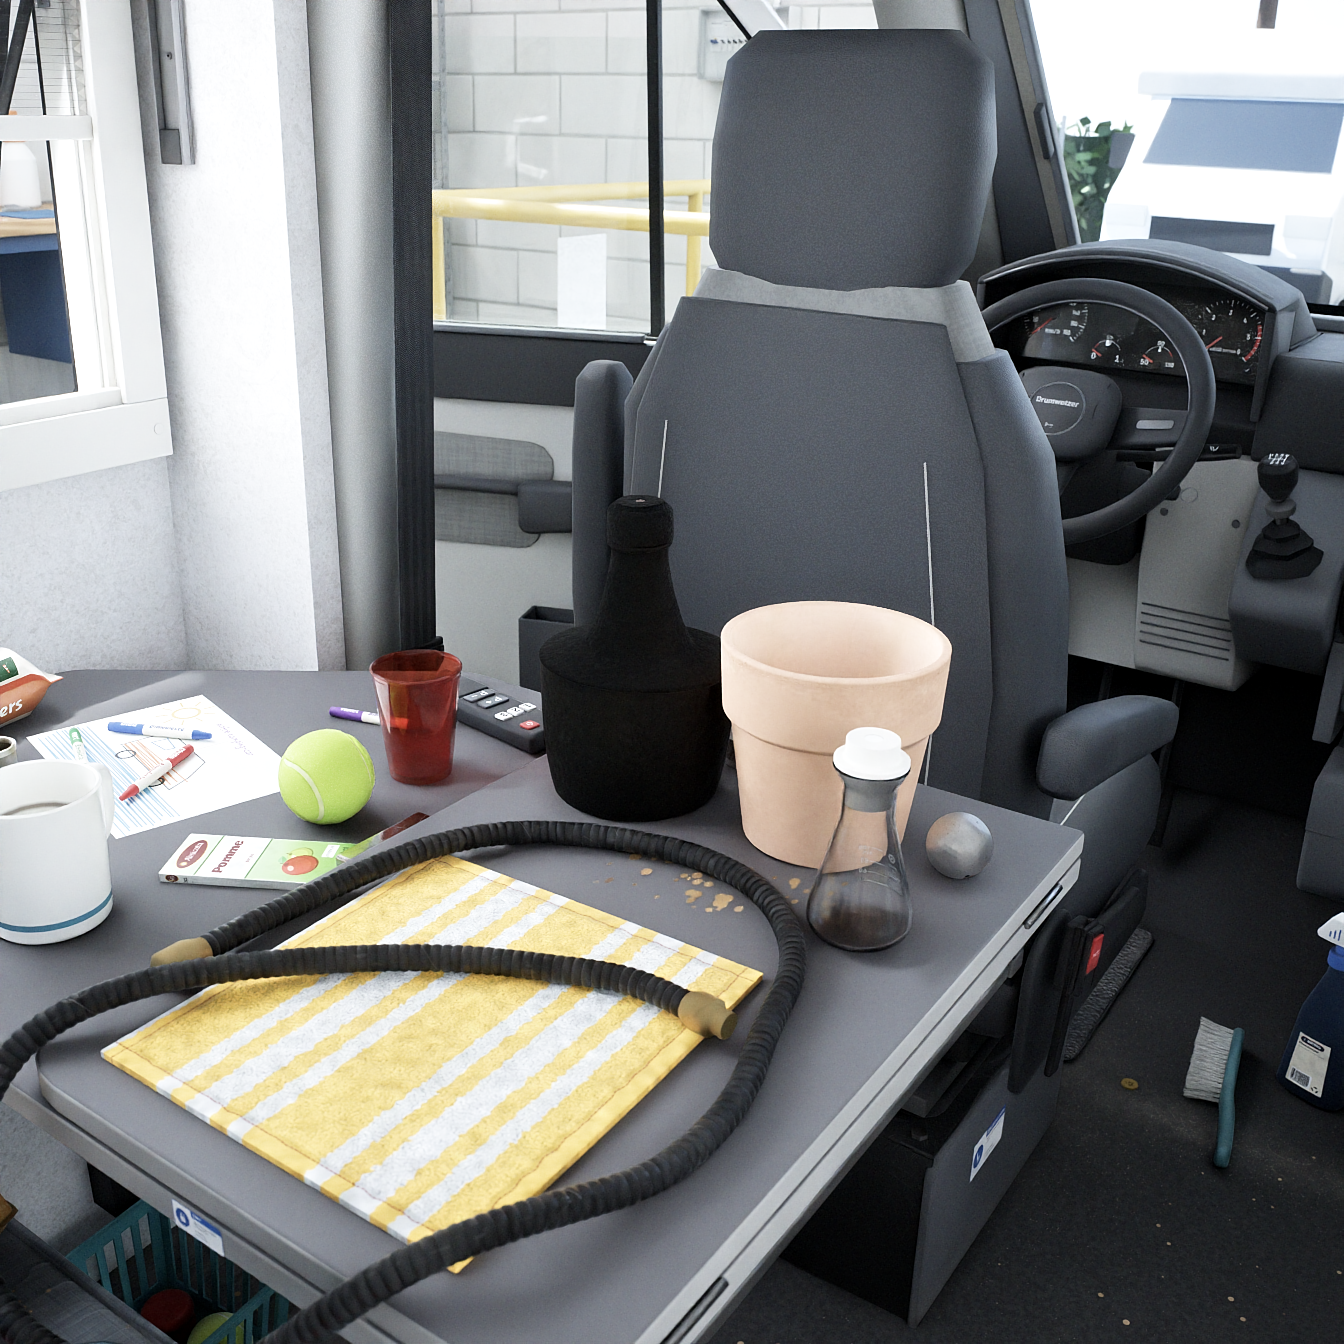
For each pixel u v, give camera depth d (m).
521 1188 0.627
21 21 1.172
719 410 1.256
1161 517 1.971
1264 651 1.929
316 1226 0.607
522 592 2.374
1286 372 1.830
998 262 2.311
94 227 1.229
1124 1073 1.890
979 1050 1.498
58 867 0.823
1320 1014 1.803
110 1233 1.432
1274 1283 1.542
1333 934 1.774
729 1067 0.718
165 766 1.054
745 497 1.269
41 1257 0.902
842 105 1.137
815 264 1.182
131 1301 1.463
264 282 1.206
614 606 0.947
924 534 1.180
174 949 0.767
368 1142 0.653
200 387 1.296
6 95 1.214
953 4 1.876
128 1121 0.667
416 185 1.177
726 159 1.214
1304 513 1.826
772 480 1.247
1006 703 1.232
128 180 1.218
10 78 1.204
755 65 1.176
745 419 1.243
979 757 1.236
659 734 0.930
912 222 1.130
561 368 2.206
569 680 0.930
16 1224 0.925
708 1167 0.649
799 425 1.214
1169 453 1.805
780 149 1.175
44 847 0.814
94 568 1.318
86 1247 1.406
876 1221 1.469
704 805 0.991
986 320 1.873
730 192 1.216
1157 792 1.637
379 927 0.826
